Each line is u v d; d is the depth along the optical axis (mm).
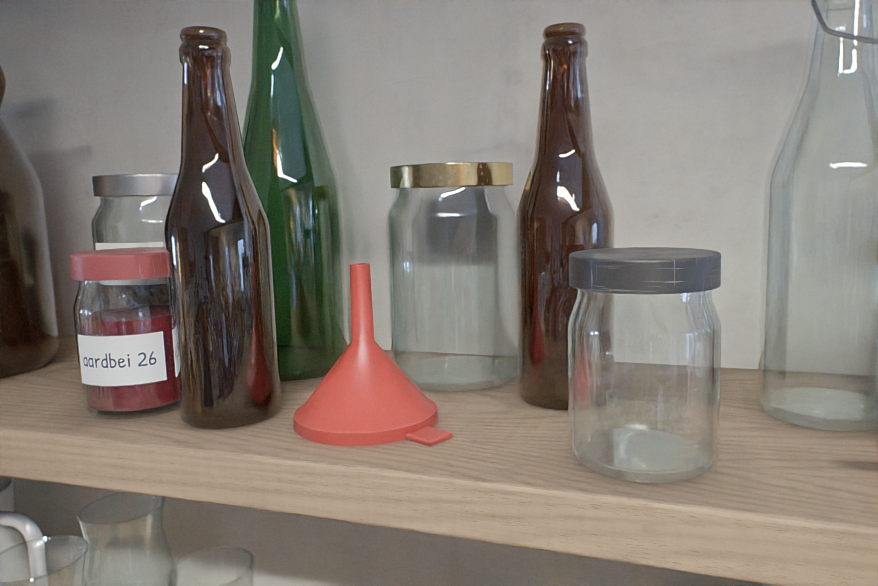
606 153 529
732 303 514
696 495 307
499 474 334
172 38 643
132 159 676
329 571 665
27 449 422
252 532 689
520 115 547
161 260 433
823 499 301
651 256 315
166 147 662
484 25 547
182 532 718
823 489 310
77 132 694
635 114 519
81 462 409
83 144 693
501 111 551
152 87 657
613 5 514
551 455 356
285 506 366
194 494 385
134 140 673
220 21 624
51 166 710
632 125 520
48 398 491
